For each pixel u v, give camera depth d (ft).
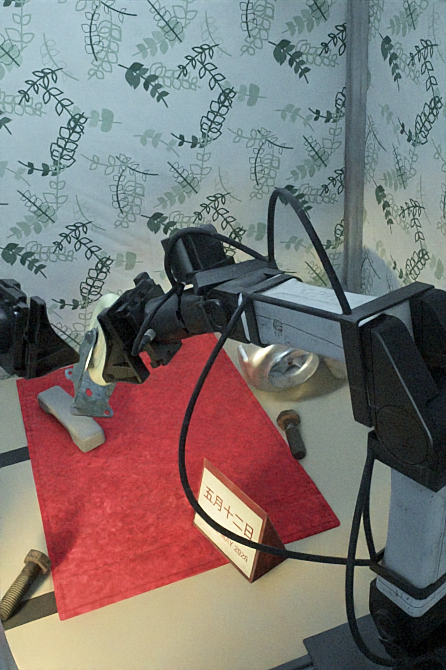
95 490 3.714
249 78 4.216
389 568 2.324
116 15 3.799
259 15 4.056
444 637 2.481
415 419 1.841
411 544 2.193
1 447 4.075
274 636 2.949
